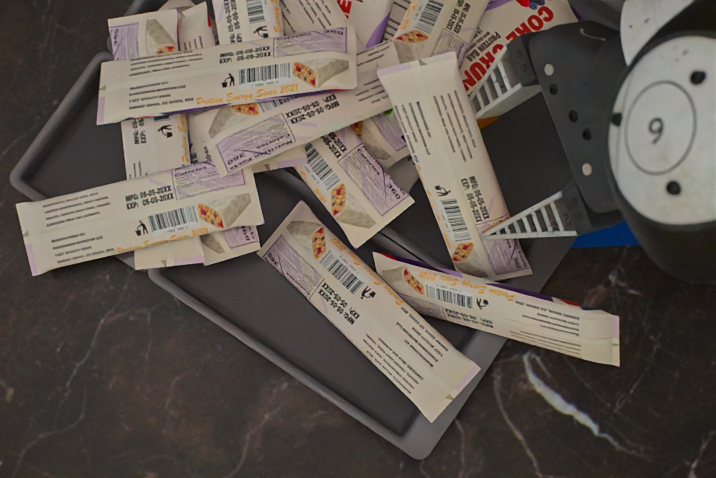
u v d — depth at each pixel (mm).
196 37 764
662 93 429
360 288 777
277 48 735
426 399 766
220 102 731
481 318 758
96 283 809
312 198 785
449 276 753
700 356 806
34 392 803
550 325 734
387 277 778
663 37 438
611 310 808
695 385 805
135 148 768
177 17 765
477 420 802
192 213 743
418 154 724
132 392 803
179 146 762
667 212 431
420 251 781
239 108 735
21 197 813
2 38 822
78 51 821
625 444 801
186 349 805
